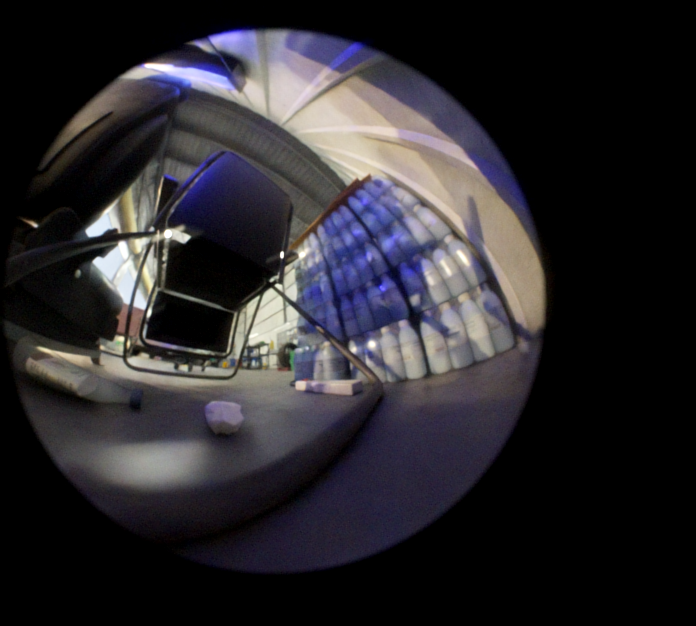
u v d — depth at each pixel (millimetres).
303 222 6401
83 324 169
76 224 89
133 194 2639
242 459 72
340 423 91
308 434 115
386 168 340
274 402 270
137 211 3198
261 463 69
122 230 2837
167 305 589
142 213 3696
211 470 54
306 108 318
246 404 250
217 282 560
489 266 96
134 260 4249
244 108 1949
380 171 393
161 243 345
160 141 188
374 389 182
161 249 368
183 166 3477
